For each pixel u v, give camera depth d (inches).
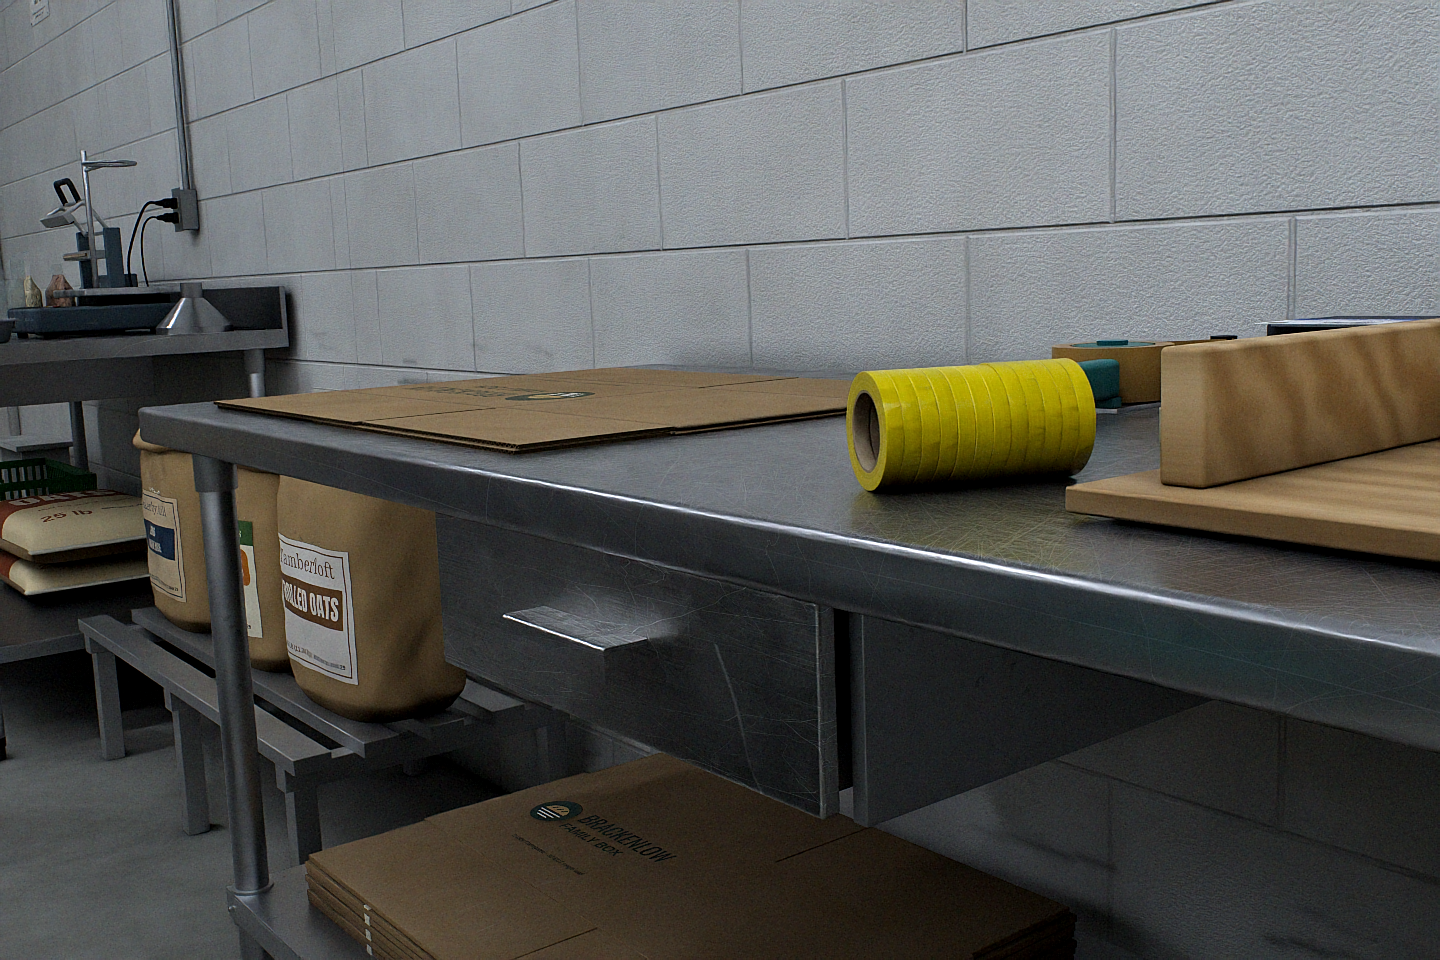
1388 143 49.05
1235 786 56.90
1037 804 65.36
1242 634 21.17
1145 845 60.77
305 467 50.11
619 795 72.42
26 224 207.74
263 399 63.62
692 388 60.68
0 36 206.83
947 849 70.41
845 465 37.65
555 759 94.11
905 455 31.93
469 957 55.76
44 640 120.35
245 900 67.36
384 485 44.97
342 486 47.74
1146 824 60.60
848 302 71.43
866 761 30.63
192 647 108.59
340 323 121.85
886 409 31.74
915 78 66.07
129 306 128.55
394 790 108.94
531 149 93.77
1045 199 60.95
